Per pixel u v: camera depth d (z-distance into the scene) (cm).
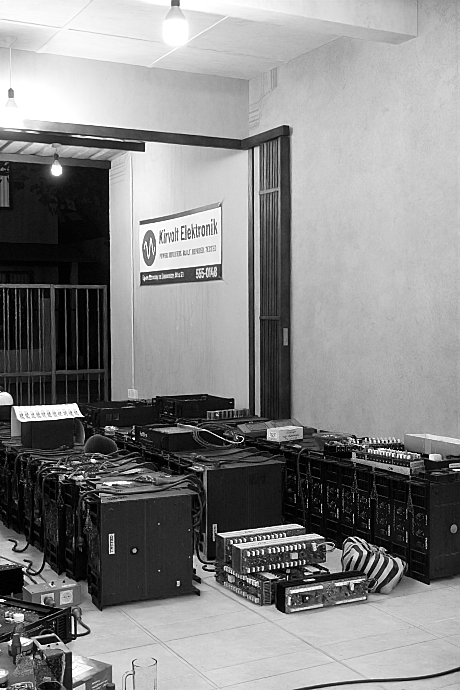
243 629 373.9
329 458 505.9
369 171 575.7
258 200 701.5
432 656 343.5
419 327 536.3
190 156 806.9
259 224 684.5
